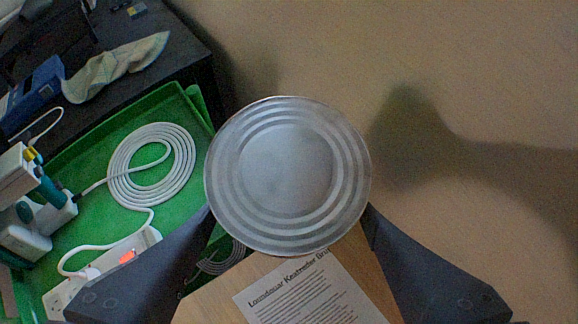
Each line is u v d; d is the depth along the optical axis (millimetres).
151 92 393
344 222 110
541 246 128
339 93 260
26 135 353
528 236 137
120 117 382
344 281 290
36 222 291
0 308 215
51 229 297
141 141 379
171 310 75
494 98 123
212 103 543
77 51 494
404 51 164
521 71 99
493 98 124
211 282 291
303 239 108
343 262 302
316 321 269
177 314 271
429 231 247
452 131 165
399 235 94
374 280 289
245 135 125
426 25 137
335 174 117
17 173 207
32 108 388
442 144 180
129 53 437
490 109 129
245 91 506
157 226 319
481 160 153
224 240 295
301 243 108
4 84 665
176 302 80
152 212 323
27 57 528
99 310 52
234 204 114
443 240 233
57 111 396
